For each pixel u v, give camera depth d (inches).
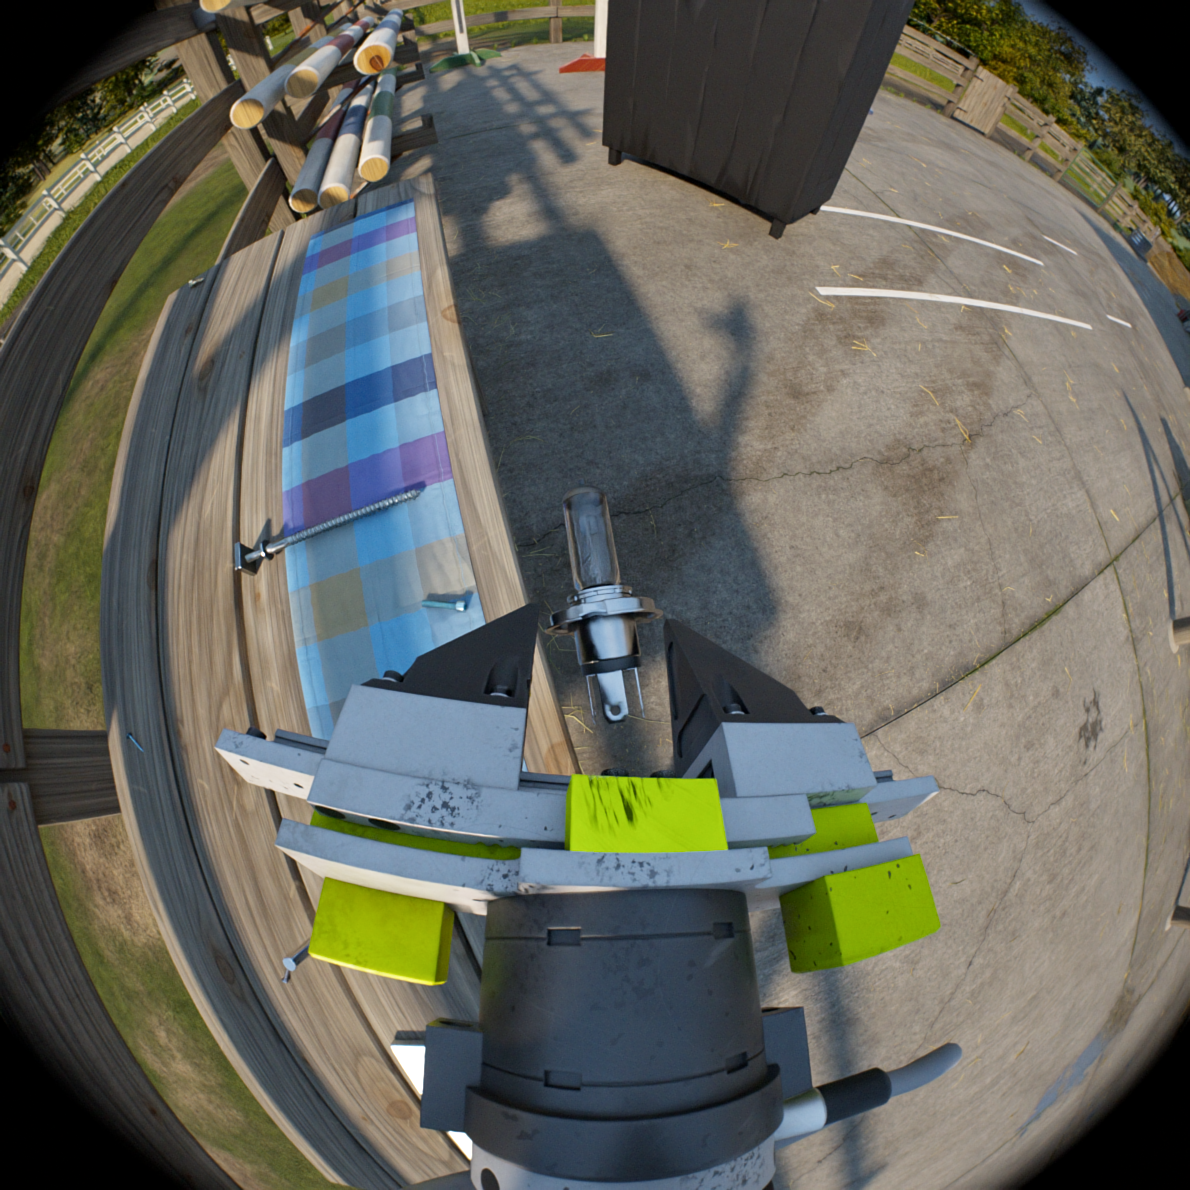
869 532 40.90
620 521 40.29
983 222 66.09
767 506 41.11
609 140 51.33
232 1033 8.54
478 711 3.69
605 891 2.46
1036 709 36.60
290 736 3.63
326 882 2.95
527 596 14.00
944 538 41.16
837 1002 29.06
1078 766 34.60
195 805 11.34
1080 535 42.69
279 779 3.38
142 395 15.75
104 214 9.92
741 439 42.79
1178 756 33.50
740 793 3.45
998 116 98.16
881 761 35.52
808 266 51.02
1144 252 138.45
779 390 44.60
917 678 37.44
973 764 35.25
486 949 2.57
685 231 51.56
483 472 14.58
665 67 34.07
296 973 10.02
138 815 10.86
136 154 113.59
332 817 2.89
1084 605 40.02
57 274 8.02
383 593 13.45
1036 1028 23.24
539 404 43.10
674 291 47.89
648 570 39.28
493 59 84.07
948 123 108.55
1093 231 104.69
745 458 42.28
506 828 2.91
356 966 2.47
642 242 50.41
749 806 3.32
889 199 61.20
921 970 29.39
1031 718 36.35
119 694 12.05
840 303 49.27
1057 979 25.72
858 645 38.13
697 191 55.11
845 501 41.61
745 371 45.03
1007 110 89.51
